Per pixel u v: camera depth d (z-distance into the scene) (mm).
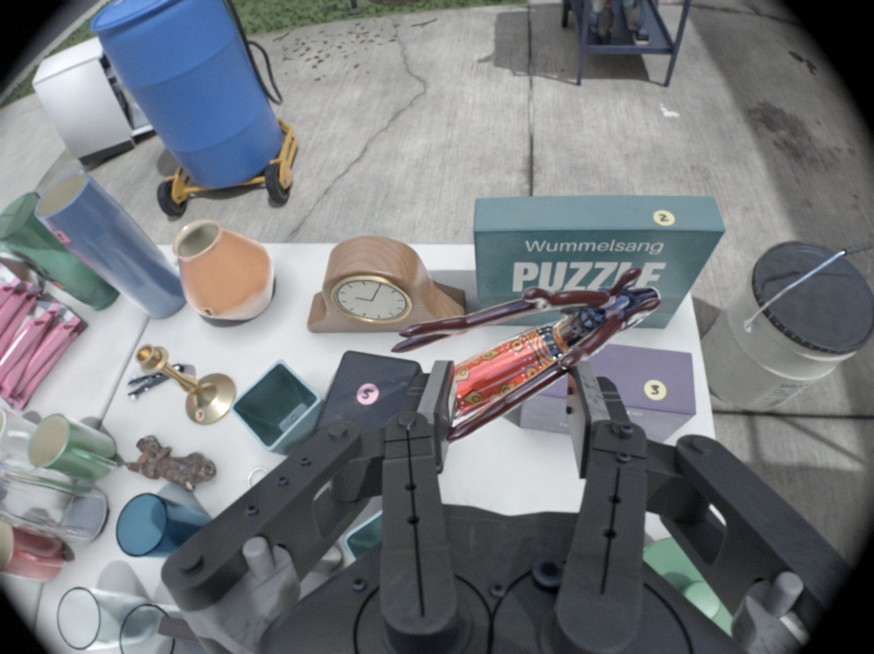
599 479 86
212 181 1903
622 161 1784
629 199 444
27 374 666
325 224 1849
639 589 60
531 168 1841
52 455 561
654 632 61
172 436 608
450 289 621
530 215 452
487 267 505
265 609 77
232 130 1728
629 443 103
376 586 74
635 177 1726
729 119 1842
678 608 64
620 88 2056
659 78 2065
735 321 1063
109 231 565
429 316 592
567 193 1732
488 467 523
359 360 441
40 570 492
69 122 2165
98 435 585
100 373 689
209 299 602
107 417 642
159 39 1348
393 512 82
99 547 536
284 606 82
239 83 1648
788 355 936
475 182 1842
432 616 60
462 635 64
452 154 1960
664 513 103
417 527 79
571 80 2142
